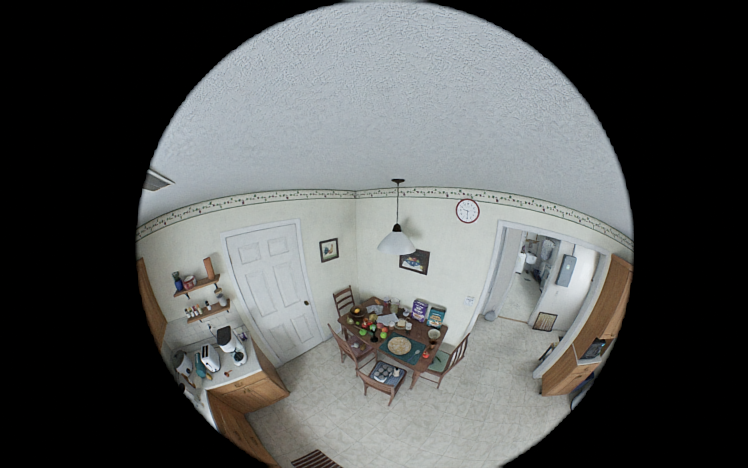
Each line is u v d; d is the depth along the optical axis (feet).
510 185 2.402
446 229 4.794
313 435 1.533
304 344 5.734
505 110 0.432
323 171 2.665
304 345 5.733
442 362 4.360
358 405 3.434
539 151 0.662
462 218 4.295
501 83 0.225
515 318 7.260
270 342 4.209
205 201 1.895
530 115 0.327
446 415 2.661
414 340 4.758
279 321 4.665
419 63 0.284
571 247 3.750
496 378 3.641
